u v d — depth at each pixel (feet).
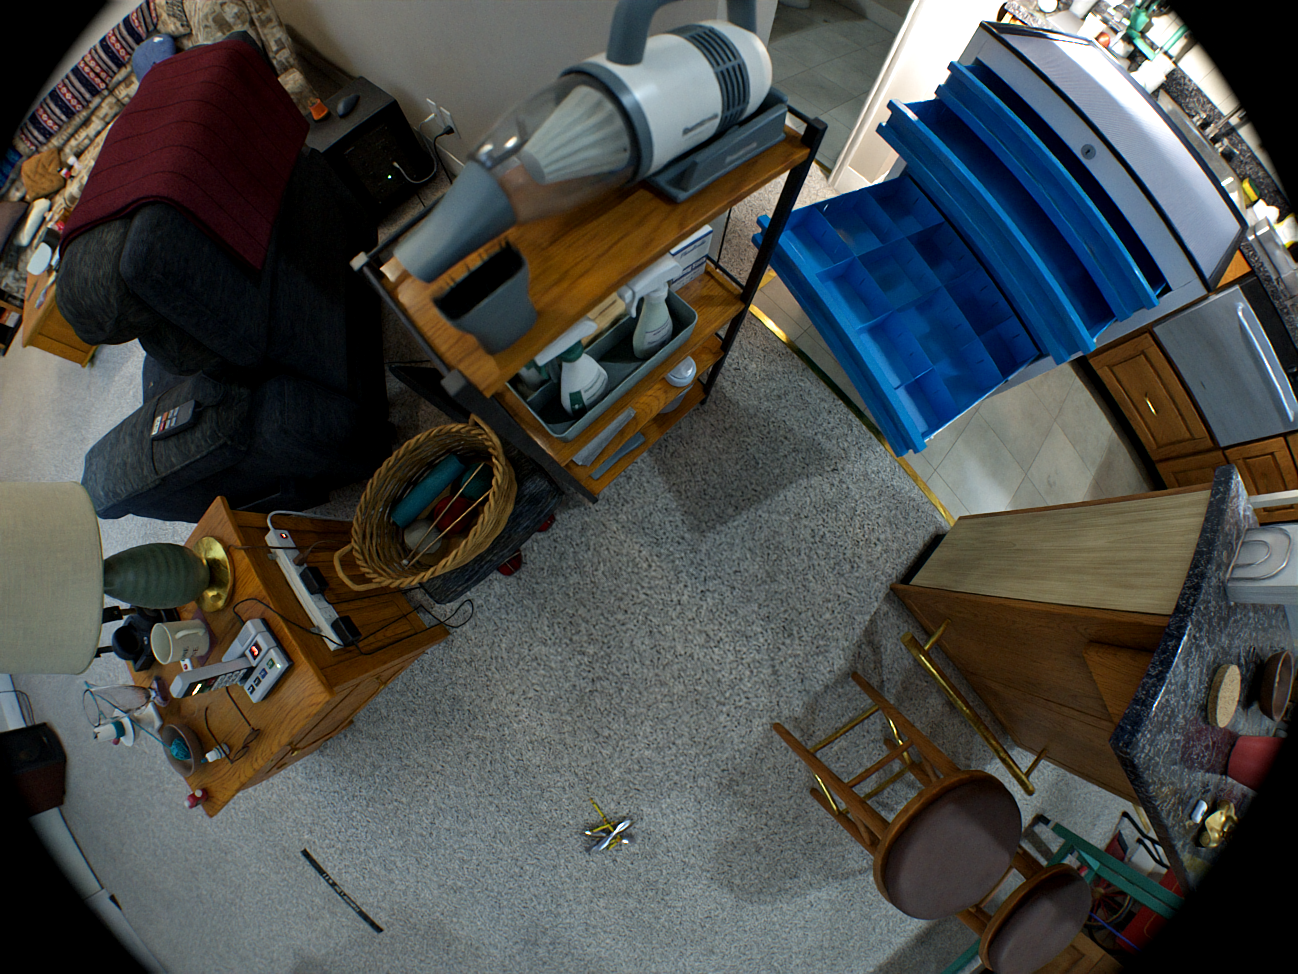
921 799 1.805
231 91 1.451
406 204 4.843
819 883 3.315
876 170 4.124
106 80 3.618
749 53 0.884
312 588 2.419
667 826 3.520
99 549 1.078
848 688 3.744
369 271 1.059
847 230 2.507
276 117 1.931
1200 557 1.075
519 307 0.992
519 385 2.280
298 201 2.538
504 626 3.913
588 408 2.139
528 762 3.663
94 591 1.014
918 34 2.458
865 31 5.698
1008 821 1.575
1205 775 0.801
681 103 0.878
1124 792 1.903
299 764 3.593
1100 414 4.206
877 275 2.443
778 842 3.447
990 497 4.046
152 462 2.024
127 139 1.066
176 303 1.378
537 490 3.043
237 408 2.257
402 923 3.208
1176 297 1.113
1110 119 1.178
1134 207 1.117
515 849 3.468
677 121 0.908
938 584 3.204
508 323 1.010
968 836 1.575
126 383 4.548
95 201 0.983
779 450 4.177
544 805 3.573
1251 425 2.145
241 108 1.558
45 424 4.512
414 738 3.696
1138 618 1.289
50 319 3.480
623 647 3.870
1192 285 1.007
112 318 1.187
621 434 2.943
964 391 2.299
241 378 2.370
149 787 3.363
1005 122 1.359
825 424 4.218
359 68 4.230
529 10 1.589
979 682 3.423
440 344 1.106
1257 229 1.420
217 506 2.162
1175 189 1.106
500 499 2.550
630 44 0.740
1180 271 1.039
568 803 3.579
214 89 1.339
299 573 2.458
